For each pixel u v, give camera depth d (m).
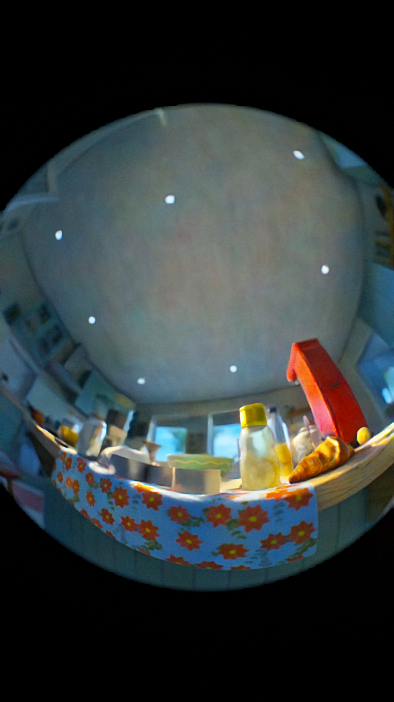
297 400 2.247
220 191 0.751
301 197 0.653
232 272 1.274
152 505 0.093
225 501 0.095
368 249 0.715
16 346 0.788
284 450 0.309
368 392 1.196
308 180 0.478
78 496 0.082
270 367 2.152
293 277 1.241
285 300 1.424
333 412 0.260
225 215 0.912
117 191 0.644
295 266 1.160
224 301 1.483
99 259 1.115
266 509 0.073
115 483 0.117
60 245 0.866
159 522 0.074
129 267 1.222
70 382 1.423
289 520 0.052
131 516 0.076
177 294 1.441
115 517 0.069
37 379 1.100
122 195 0.691
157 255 1.163
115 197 0.688
